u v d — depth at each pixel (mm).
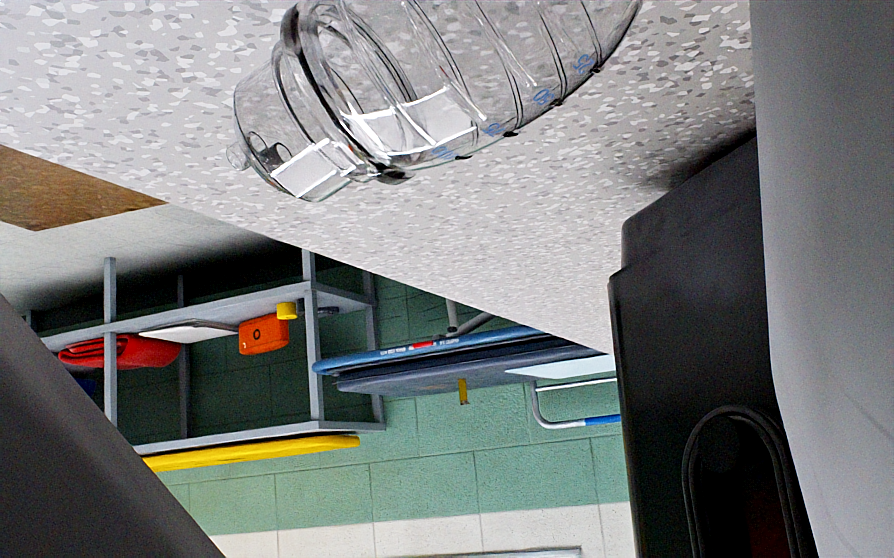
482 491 3129
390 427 3326
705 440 219
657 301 257
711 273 240
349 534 3323
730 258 235
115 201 1586
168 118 205
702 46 195
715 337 235
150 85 188
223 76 187
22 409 52
